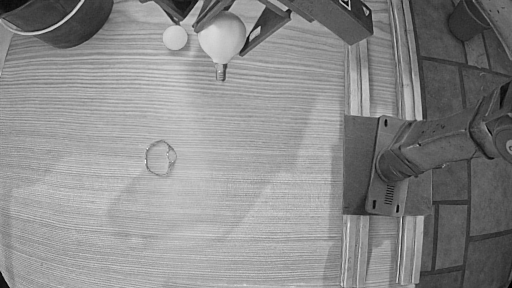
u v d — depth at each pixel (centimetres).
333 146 67.5
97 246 61.3
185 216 63.5
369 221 64.4
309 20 31.5
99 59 70.1
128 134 66.6
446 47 174.9
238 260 62.0
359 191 61.0
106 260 60.7
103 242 61.5
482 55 175.5
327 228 63.9
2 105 67.0
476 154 33.8
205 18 32.3
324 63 71.5
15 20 49.3
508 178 158.7
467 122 33.6
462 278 146.2
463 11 156.2
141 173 65.0
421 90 168.3
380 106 69.8
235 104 68.8
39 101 67.5
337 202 65.1
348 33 26.6
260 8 74.0
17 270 58.2
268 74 70.5
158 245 62.0
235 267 61.7
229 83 69.7
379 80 71.1
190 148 66.5
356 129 63.7
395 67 71.4
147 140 66.5
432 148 40.8
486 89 170.4
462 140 34.3
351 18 25.0
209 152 66.4
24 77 68.7
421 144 43.1
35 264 59.2
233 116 68.2
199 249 62.2
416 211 60.5
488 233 151.6
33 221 61.4
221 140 67.0
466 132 32.3
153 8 73.3
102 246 61.3
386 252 63.0
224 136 67.2
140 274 60.5
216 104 68.6
